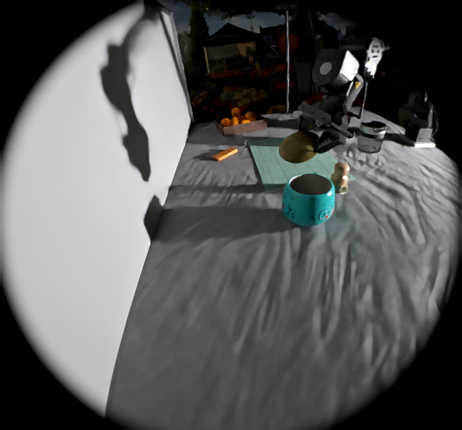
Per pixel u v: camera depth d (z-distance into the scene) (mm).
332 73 329
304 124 467
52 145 251
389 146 811
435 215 479
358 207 544
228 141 1046
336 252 443
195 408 263
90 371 259
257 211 586
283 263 440
